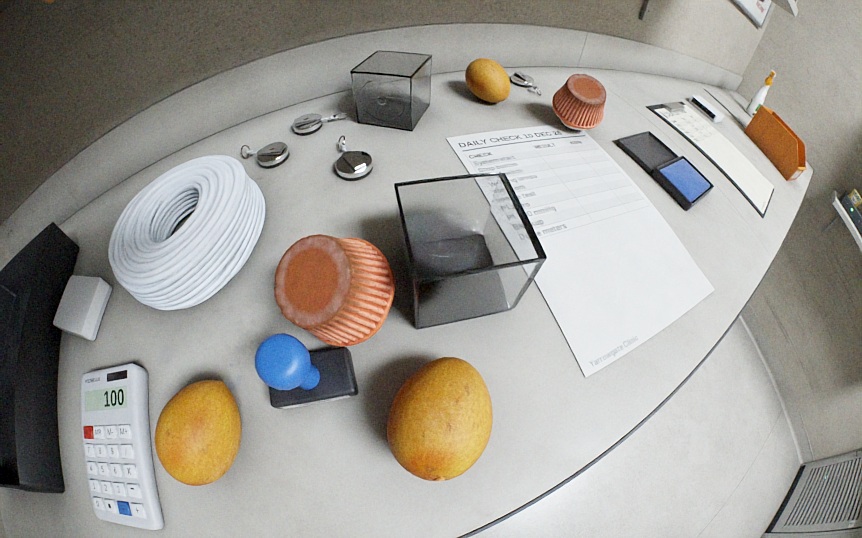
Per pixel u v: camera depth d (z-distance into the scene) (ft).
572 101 1.072
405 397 0.506
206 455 0.415
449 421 0.452
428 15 1.216
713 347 0.712
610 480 2.761
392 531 0.489
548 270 0.837
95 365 0.585
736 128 1.747
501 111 1.290
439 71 1.482
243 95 1.129
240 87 1.089
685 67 2.039
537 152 1.125
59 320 0.568
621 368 0.691
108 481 0.377
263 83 1.133
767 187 1.258
